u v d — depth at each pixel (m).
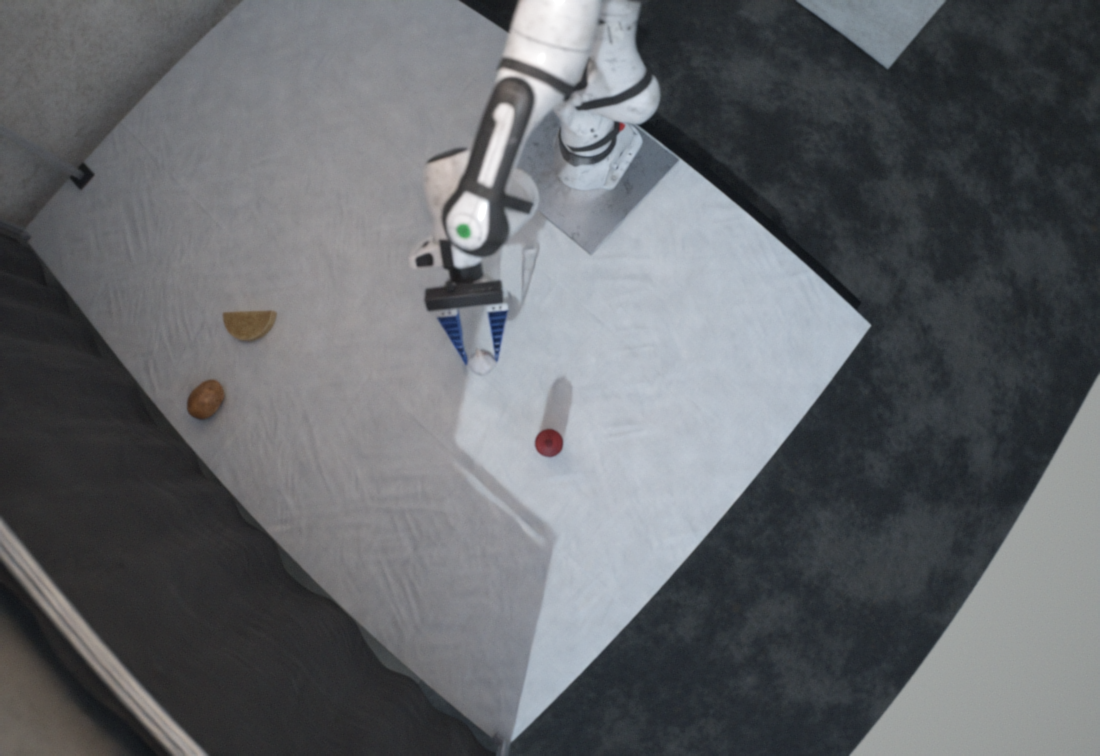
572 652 1.258
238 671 0.818
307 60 1.434
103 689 0.604
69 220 1.387
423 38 1.437
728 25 2.260
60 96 1.308
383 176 1.389
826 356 1.334
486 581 1.278
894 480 2.036
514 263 1.361
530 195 0.886
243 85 1.428
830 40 2.256
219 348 1.341
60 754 0.586
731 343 1.338
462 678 1.251
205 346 1.342
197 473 1.282
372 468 1.307
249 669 0.844
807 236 2.146
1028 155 2.198
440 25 1.442
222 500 1.249
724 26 2.259
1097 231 2.156
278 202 1.384
